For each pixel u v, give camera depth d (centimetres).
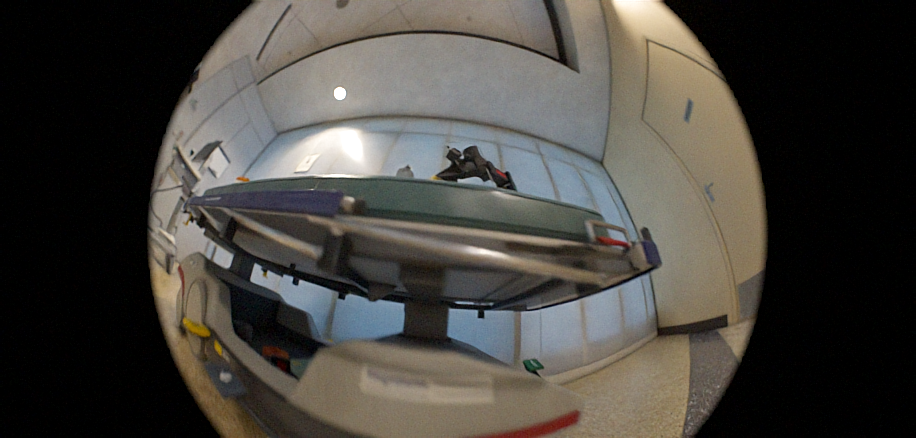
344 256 20.2
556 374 81.1
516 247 29.1
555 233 30.3
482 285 54.7
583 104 150.7
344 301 89.8
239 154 103.0
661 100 49.2
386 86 157.1
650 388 24.9
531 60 120.3
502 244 25.5
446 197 30.4
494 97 171.2
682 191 63.9
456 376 21.1
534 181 162.1
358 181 30.3
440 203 29.7
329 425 10.8
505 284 48.1
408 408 16.5
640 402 21.2
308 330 56.0
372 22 95.6
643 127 92.9
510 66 132.3
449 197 30.6
